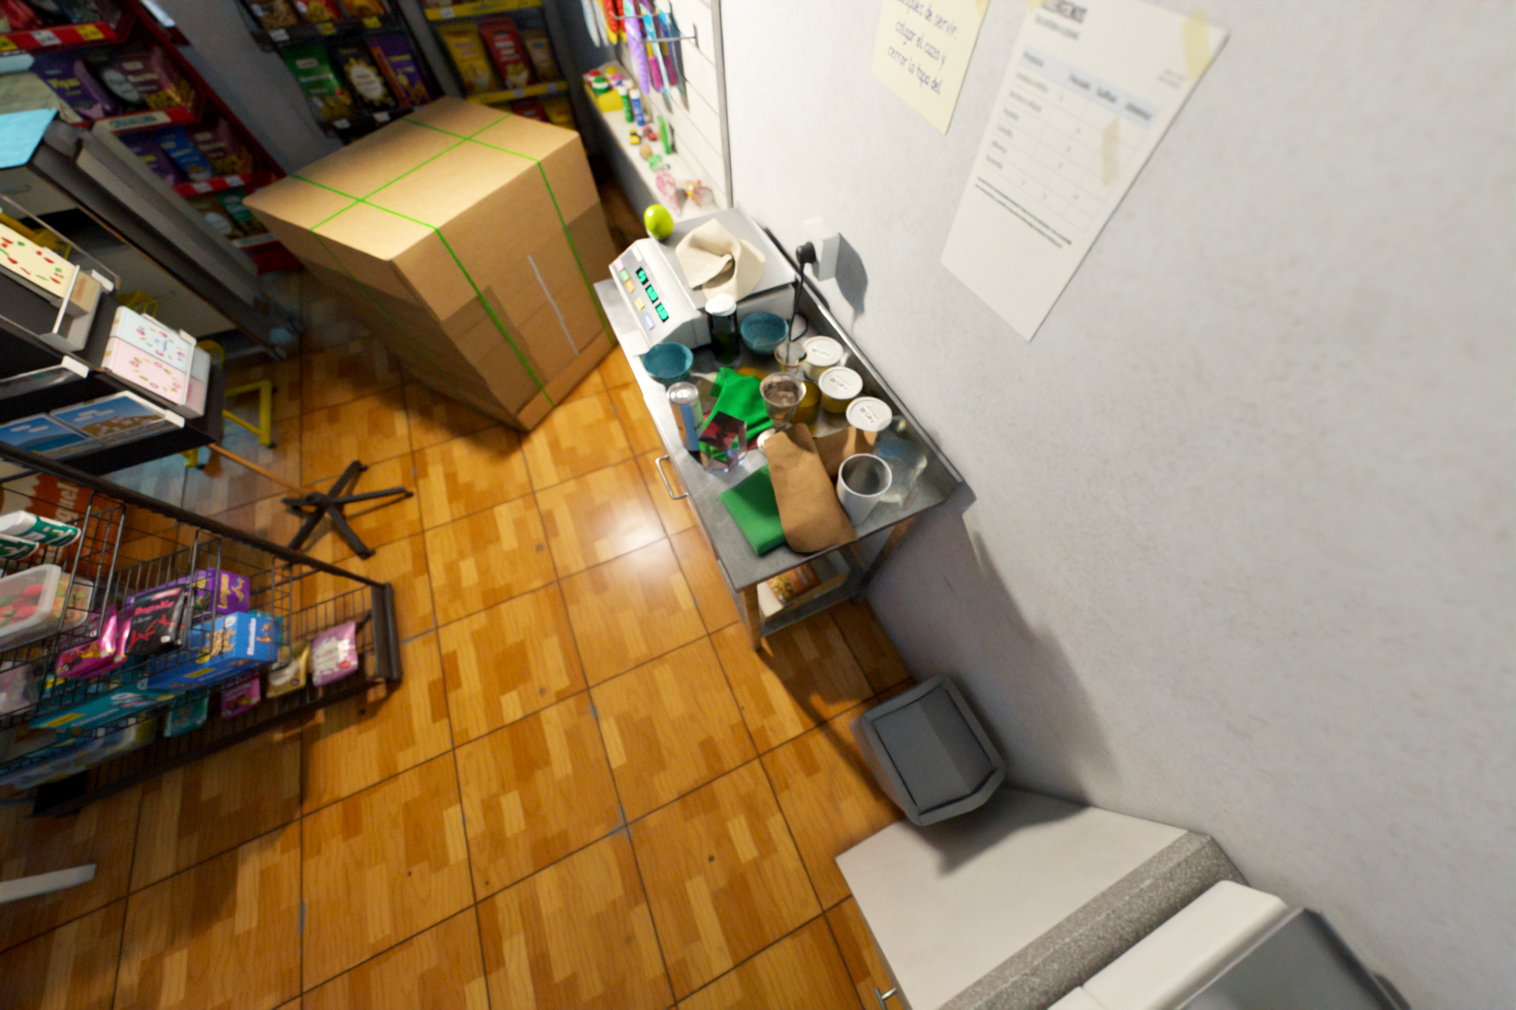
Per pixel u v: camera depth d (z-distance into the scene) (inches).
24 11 67.84
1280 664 18.83
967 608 40.43
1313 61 12.18
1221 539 19.00
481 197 55.88
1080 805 35.95
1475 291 11.34
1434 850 16.58
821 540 31.30
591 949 47.84
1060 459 24.86
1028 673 35.78
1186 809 26.54
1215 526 19.01
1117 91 16.21
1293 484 16.11
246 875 50.46
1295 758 19.78
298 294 96.08
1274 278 14.49
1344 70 11.80
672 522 71.58
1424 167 11.30
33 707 38.08
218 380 51.55
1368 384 13.57
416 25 91.98
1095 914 24.10
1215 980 19.40
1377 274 12.61
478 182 57.42
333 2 82.15
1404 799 16.80
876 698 59.70
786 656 62.10
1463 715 14.51
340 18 82.49
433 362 71.18
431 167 58.98
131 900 49.36
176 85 75.55
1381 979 20.17
